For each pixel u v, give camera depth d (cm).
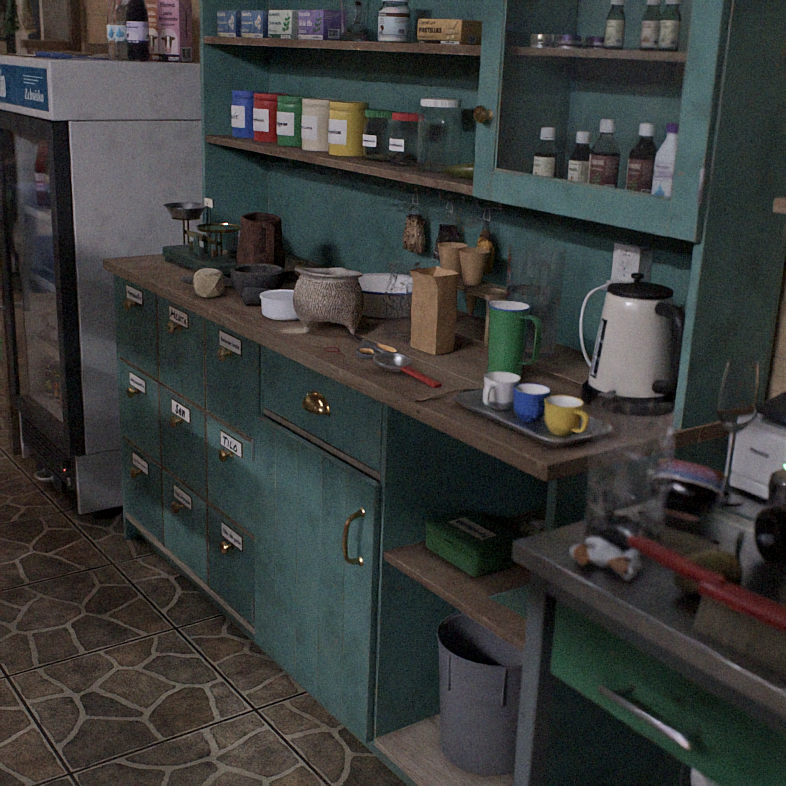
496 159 218.4
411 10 271.3
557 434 185.6
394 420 215.7
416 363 226.2
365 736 235.7
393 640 231.7
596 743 202.0
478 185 223.4
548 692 163.1
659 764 216.1
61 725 253.1
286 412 247.8
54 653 282.4
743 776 132.2
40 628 294.0
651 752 213.4
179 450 301.5
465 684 219.6
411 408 201.9
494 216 257.0
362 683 233.4
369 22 286.5
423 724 241.9
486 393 193.9
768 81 180.3
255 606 271.4
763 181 186.5
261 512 261.1
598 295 233.1
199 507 295.9
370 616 226.9
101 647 286.0
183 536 308.0
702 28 173.3
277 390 249.8
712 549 157.3
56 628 294.3
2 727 251.5
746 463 176.1
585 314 237.1
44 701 261.9
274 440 250.3
